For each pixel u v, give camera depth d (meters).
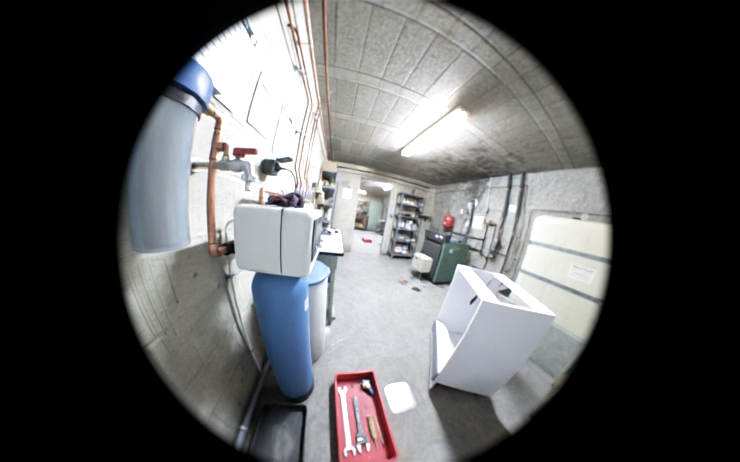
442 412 0.489
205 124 0.207
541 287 0.855
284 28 0.276
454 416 0.454
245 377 0.402
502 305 0.469
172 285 0.182
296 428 0.370
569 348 0.452
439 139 1.478
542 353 0.630
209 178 0.219
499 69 0.425
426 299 1.833
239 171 0.240
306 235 0.325
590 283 0.464
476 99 0.725
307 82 0.652
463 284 1.027
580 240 0.574
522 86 0.446
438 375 0.625
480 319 0.518
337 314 1.347
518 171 1.479
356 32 0.434
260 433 0.297
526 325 0.410
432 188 3.723
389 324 1.298
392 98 0.984
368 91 0.938
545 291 0.810
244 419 0.282
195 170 0.213
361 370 0.783
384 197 8.324
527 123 0.694
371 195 8.319
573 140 0.538
